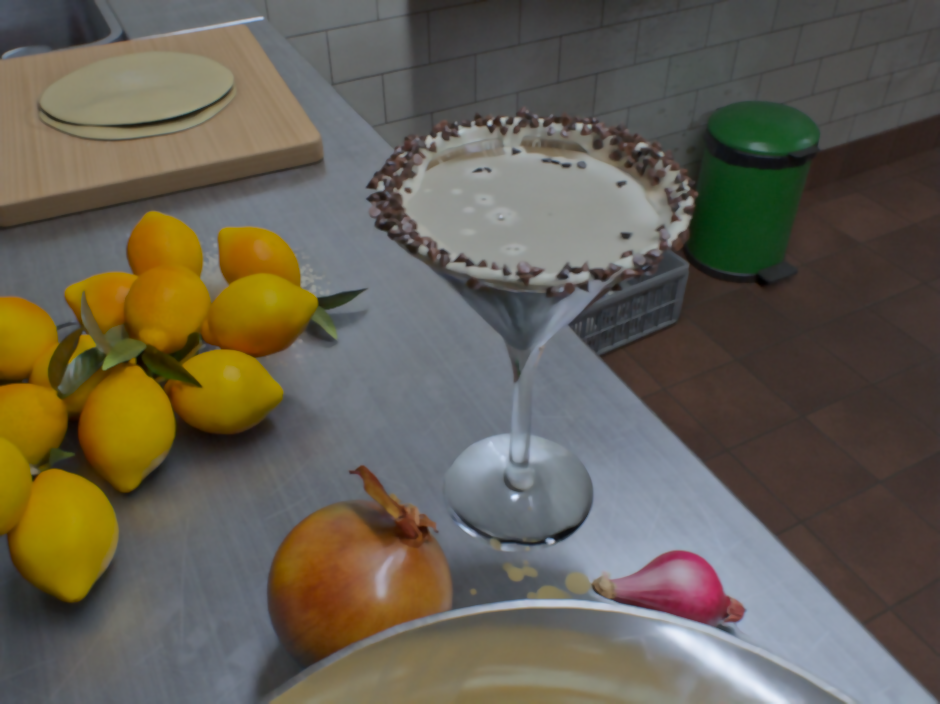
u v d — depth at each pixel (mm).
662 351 1886
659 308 1880
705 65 1959
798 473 1611
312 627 316
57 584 367
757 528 415
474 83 1693
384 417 476
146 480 442
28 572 367
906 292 2042
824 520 1526
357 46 1531
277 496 433
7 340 444
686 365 1849
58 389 430
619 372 1834
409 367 507
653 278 1809
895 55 2261
